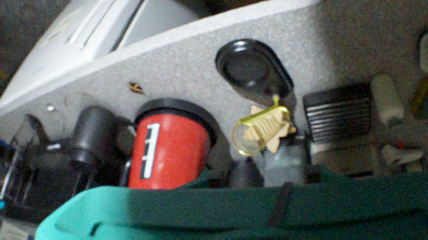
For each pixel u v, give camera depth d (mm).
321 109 474
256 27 401
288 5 374
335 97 458
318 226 100
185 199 133
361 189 118
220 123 595
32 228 605
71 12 978
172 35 450
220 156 702
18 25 1475
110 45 633
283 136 577
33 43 1607
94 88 544
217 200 129
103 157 542
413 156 575
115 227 116
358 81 456
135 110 589
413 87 441
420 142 575
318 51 419
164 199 135
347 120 491
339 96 456
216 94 526
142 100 561
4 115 672
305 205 114
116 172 690
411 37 358
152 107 539
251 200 126
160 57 466
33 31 1522
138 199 137
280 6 380
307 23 382
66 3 1359
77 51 623
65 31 820
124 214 122
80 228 108
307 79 470
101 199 138
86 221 115
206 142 556
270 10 383
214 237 84
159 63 477
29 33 1535
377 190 113
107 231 112
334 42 400
